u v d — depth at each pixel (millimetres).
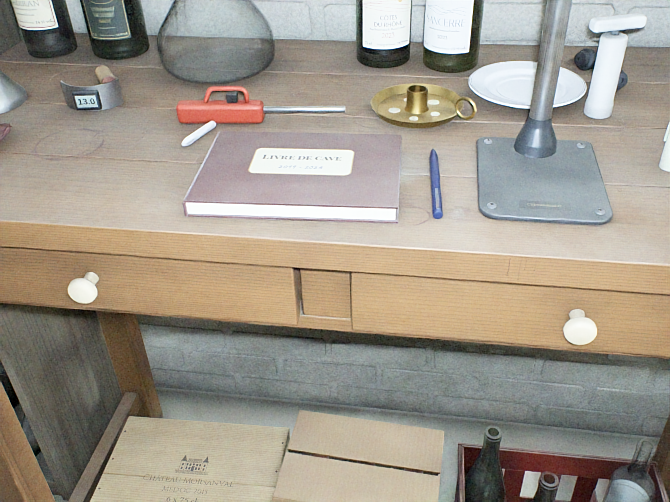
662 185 724
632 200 703
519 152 775
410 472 1130
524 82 932
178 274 740
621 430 1555
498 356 1477
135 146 828
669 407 1490
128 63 1045
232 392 1688
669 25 1029
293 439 1189
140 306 778
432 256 650
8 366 1225
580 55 957
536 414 1568
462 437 1569
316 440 1186
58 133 861
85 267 755
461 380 1539
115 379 1634
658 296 663
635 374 1450
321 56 1048
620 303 675
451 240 656
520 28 1061
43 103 938
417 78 970
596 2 1028
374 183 706
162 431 1384
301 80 976
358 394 1620
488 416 1597
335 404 1656
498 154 776
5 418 1021
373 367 1557
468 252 642
